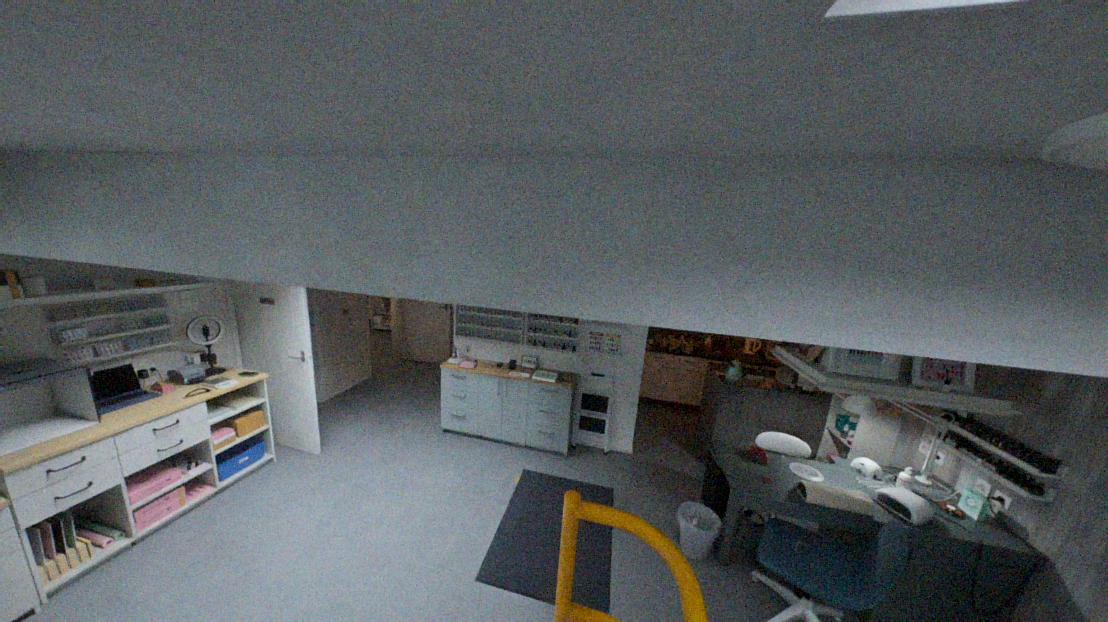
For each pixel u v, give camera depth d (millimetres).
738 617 2169
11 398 2134
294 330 3185
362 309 5010
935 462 2455
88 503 2415
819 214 834
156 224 1367
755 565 2536
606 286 992
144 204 1360
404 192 1084
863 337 865
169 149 1209
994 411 1765
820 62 414
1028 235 753
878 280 833
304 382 3285
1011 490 1998
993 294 787
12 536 1846
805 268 864
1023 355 797
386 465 3355
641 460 3685
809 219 841
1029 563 1835
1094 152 544
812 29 356
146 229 1385
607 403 3683
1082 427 1738
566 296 1027
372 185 1106
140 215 1377
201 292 3061
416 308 5897
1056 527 1793
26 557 1941
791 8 327
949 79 437
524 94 555
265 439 3271
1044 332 780
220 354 3264
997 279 780
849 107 532
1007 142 643
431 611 2089
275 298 3169
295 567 2307
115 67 560
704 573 2446
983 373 2211
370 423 4064
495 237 1042
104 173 1377
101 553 2252
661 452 3852
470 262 1079
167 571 2237
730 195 871
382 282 1172
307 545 2470
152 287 2563
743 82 473
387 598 2147
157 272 2760
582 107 593
